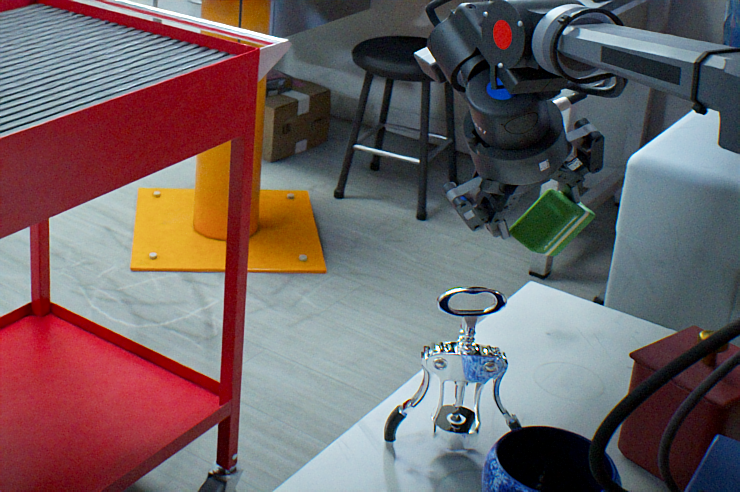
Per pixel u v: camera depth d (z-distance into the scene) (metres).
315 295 2.589
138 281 2.627
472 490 0.860
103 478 1.659
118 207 2.998
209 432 2.100
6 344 1.988
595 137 0.936
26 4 1.889
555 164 0.894
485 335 1.070
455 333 2.452
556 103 0.898
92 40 1.702
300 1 3.081
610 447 0.915
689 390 0.838
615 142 3.132
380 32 3.521
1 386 1.869
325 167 3.291
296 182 3.184
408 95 3.515
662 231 1.175
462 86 0.902
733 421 0.832
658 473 0.875
